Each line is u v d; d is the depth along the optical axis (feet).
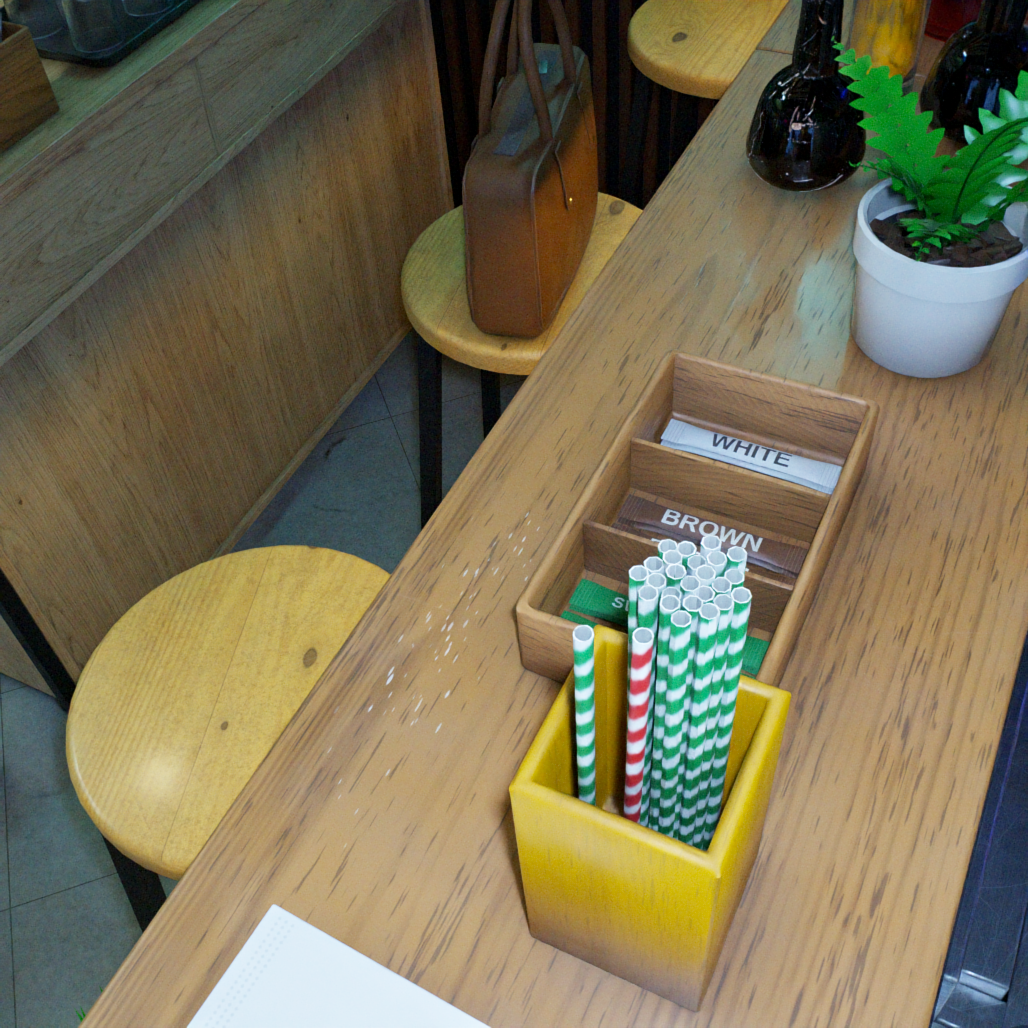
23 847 5.860
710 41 5.516
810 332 2.370
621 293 2.494
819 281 2.476
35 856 5.823
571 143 3.976
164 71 5.114
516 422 2.254
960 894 1.592
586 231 4.269
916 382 2.252
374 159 6.955
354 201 6.893
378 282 7.433
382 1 6.488
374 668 1.897
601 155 8.004
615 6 7.230
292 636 3.368
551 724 1.317
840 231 2.587
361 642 1.933
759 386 2.073
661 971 1.454
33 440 5.109
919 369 2.233
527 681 1.860
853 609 1.910
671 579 1.100
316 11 5.976
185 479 6.198
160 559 6.208
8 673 6.209
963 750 1.728
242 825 1.727
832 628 1.888
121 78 4.989
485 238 3.846
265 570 3.542
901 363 2.239
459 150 8.541
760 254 2.551
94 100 4.878
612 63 7.522
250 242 6.098
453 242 4.592
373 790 1.750
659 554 1.138
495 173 3.704
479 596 1.980
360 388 7.551
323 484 7.394
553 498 2.117
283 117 6.037
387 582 2.015
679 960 1.400
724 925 1.450
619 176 8.060
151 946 1.614
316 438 7.232
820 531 1.813
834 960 1.539
